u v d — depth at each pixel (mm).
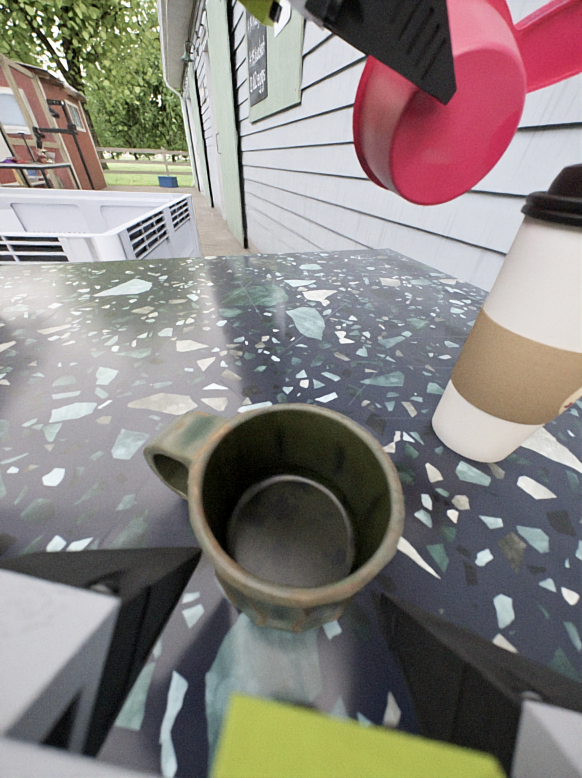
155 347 297
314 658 115
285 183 1894
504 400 157
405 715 104
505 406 159
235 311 375
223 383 254
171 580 76
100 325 330
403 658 84
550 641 122
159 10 4404
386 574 140
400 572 140
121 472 179
